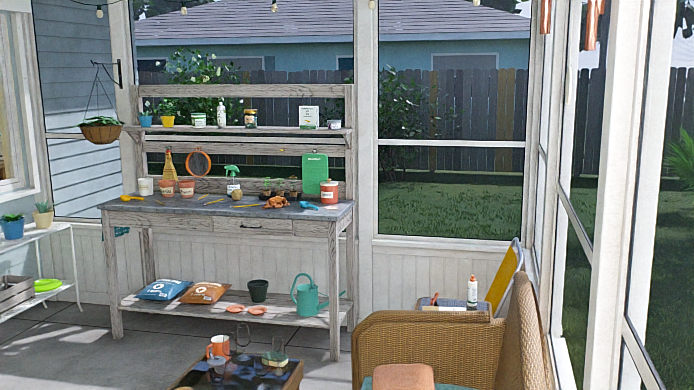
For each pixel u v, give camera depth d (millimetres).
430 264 4000
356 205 4058
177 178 4184
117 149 5568
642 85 1052
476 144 3809
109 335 4111
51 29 4690
